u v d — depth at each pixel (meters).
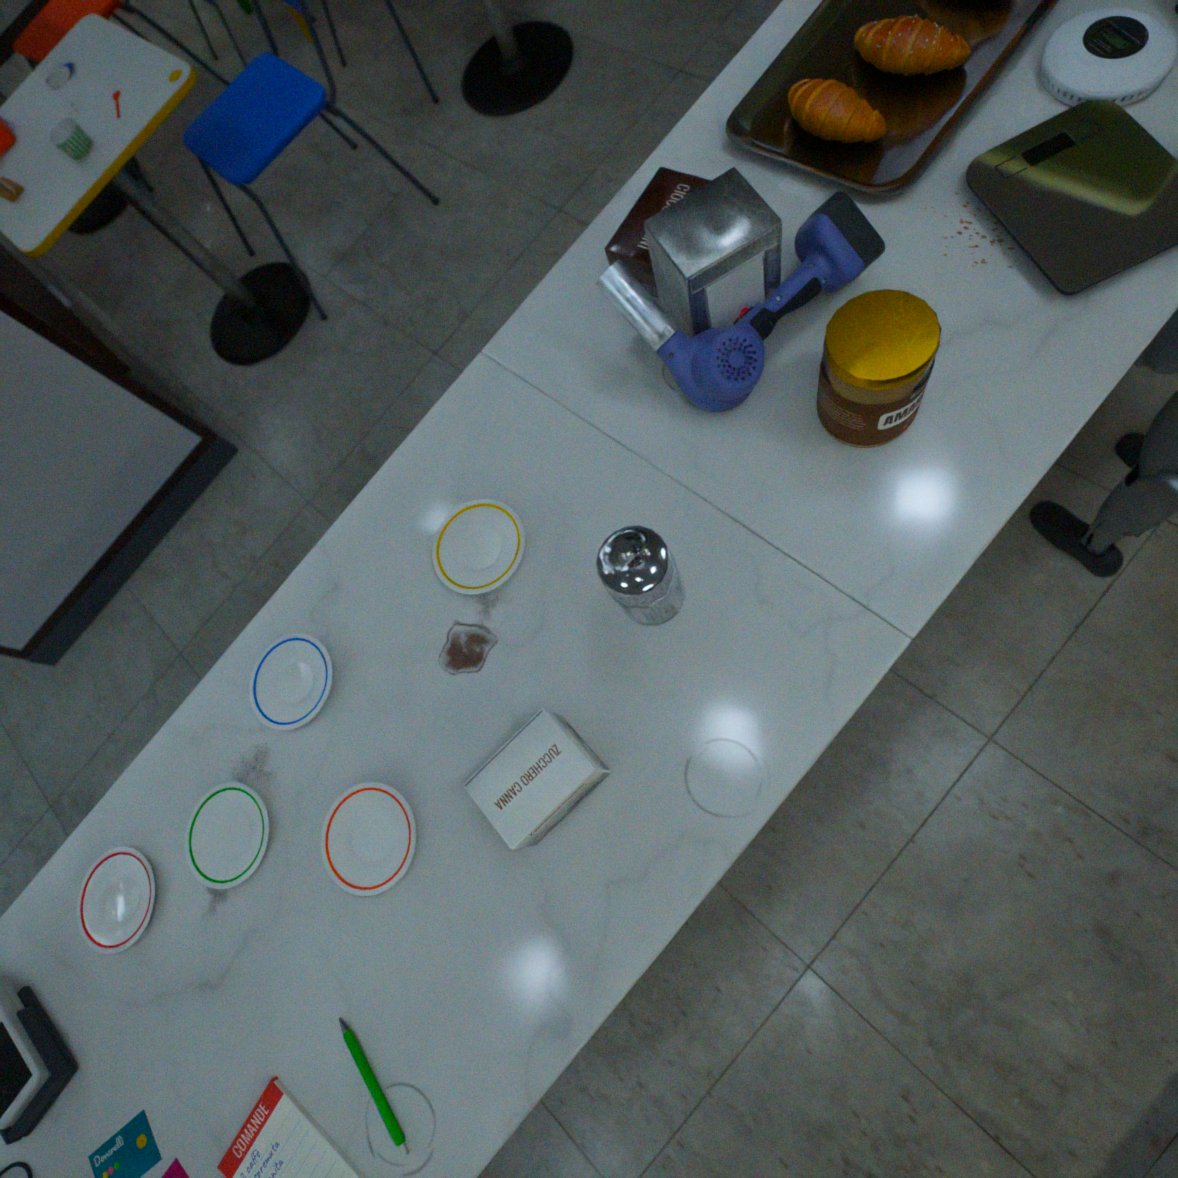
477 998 0.683
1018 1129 1.236
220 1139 0.717
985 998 1.302
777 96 0.882
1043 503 1.497
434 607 0.820
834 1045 1.349
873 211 0.801
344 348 2.241
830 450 0.736
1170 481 1.107
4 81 3.431
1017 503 0.669
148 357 2.510
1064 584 1.458
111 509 2.049
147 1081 0.758
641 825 0.685
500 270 2.145
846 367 0.619
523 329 0.898
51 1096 0.766
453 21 2.552
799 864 1.455
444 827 0.742
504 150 2.288
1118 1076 1.216
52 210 1.613
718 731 0.689
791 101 0.838
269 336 2.319
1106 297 0.698
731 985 1.429
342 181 2.476
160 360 2.486
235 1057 0.737
